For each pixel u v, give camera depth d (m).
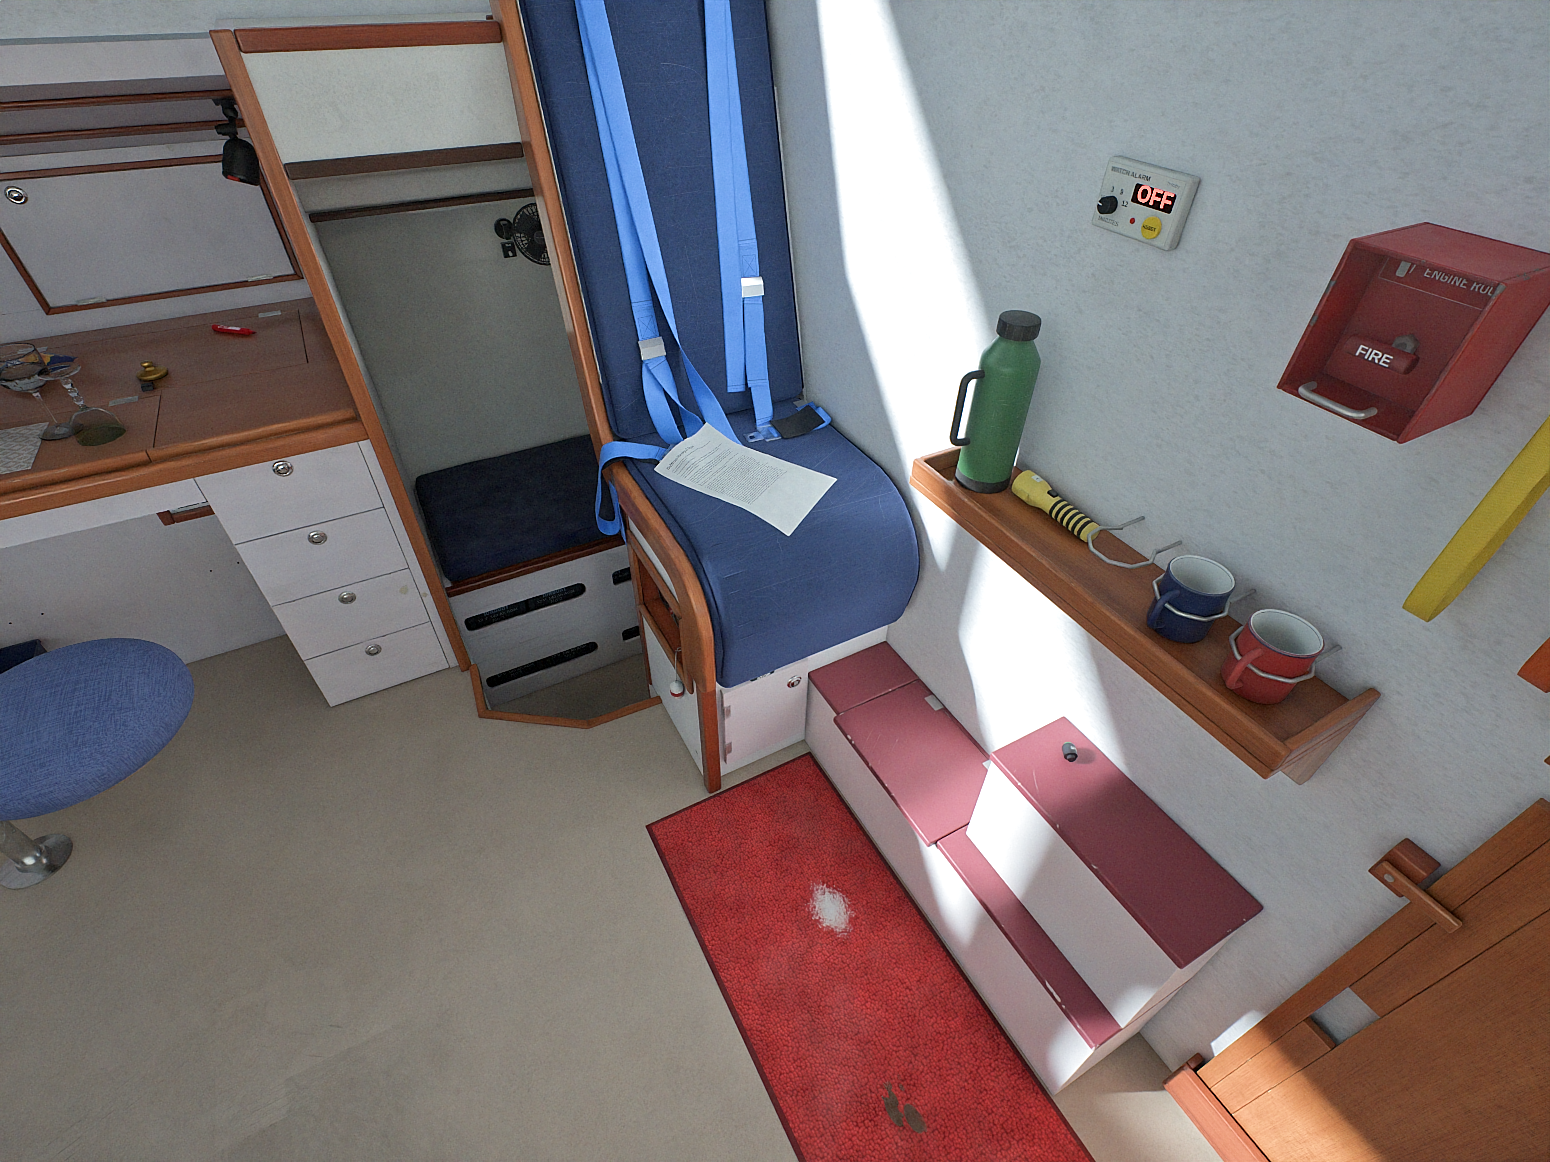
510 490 2.549
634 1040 1.517
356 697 2.163
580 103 1.449
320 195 1.686
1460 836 0.879
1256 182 0.855
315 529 1.815
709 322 1.726
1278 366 0.896
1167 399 1.039
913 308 1.460
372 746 2.046
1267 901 1.154
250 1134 1.391
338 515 1.822
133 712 1.377
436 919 1.695
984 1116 1.422
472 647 2.459
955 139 1.232
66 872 1.766
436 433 2.607
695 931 1.679
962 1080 1.466
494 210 2.284
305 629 1.959
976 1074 1.474
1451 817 0.882
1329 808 1.015
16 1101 1.425
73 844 1.820
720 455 1.707
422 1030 1.525
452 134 1.460
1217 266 0.923
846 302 1.657
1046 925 1.396
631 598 2.672
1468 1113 0.945
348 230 2.137
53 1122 1.401
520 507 2.478
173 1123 1.403
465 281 2.363
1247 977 1.237
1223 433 0.983
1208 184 0.902
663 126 1.532
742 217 1.671
